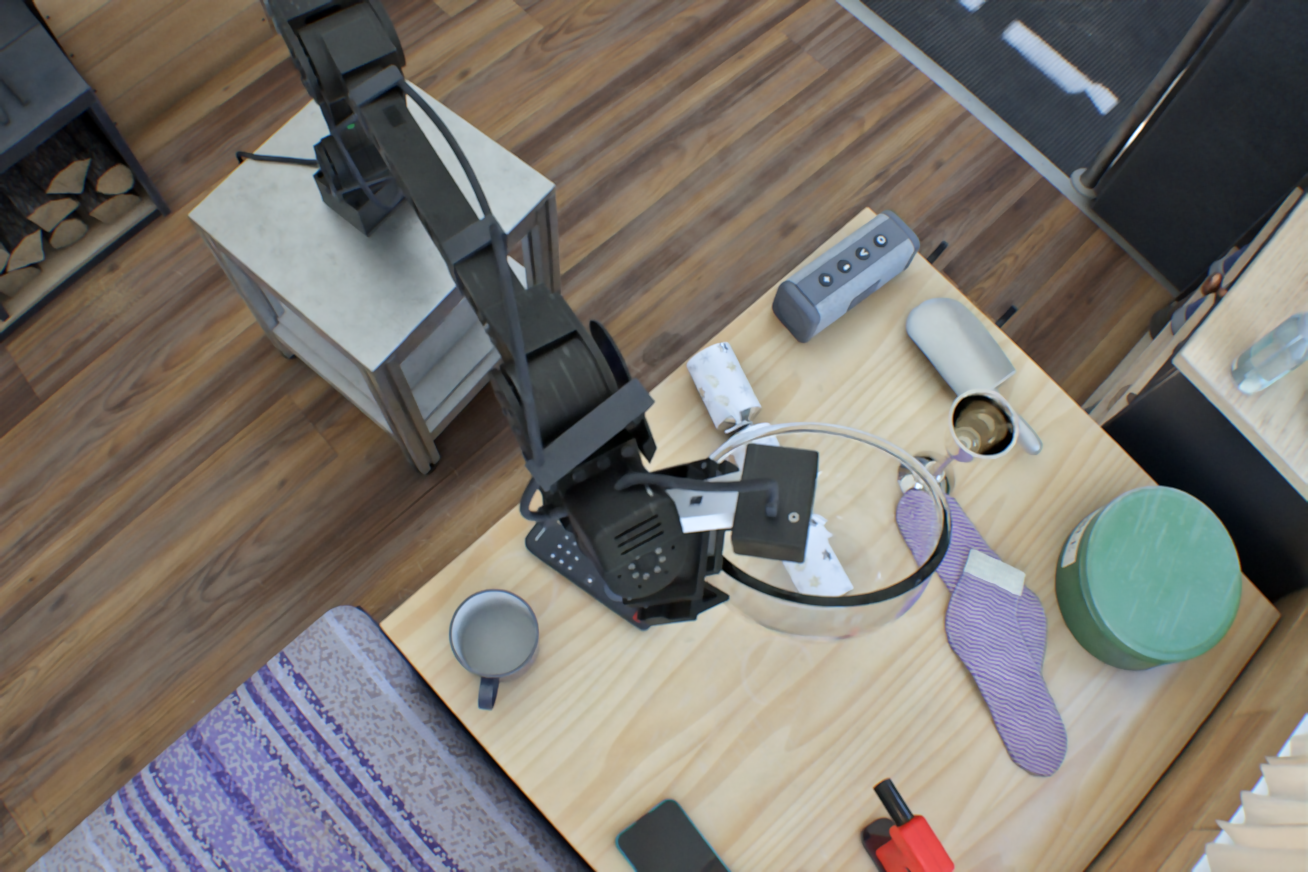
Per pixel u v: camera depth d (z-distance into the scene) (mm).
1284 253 1071
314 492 1718
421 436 1585
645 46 2047
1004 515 1119
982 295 1885
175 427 1747
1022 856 997
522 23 2058
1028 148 2000
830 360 1173
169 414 1754
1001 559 1102
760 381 1162
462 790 1141
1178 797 954
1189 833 871
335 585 1667
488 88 2000
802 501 637
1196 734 1043
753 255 1894
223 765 1137
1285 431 997
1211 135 1601
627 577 644
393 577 1676
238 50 1994
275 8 832
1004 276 1900
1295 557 1071
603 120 1982
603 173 1941
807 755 1028
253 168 1385
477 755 1173
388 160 774
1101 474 1139
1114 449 1149
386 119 768
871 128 1999
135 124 1932
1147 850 916
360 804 1128
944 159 1982
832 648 1065
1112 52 2102
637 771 1018
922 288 1209
